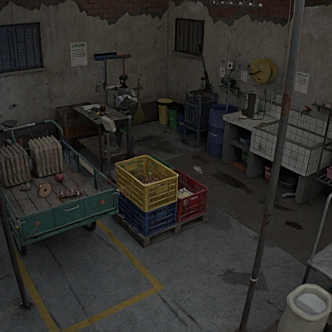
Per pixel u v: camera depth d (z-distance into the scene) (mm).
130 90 5196
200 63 6217
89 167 3664
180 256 3592
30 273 3296
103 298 3056
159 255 3601
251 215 4269
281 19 4631
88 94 6255
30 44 5303
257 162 5079
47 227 2915
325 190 4741
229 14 5365
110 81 6415
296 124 4879
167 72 7075
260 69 4960
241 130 5452
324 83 4364
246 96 5496
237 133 5421
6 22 4978
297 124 4865
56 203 3339
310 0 4186
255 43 5116
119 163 3854
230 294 3121
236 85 5653
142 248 3697
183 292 3144
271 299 3057
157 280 3277
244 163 5581
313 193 4387
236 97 5720
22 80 5467
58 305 2957
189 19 6084
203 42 6017
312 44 4354
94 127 5993
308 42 4394
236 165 5481
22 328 2708
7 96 5419
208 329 2770
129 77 6617
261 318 2865
